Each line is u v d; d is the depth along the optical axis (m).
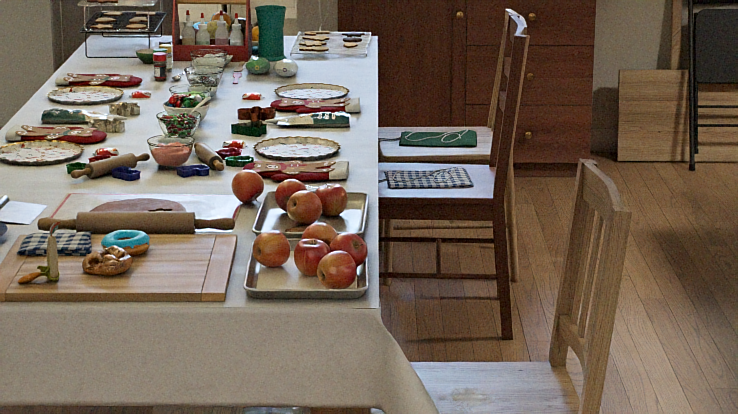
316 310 3.086
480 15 6.728
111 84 4.997
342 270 3.131
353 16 6.740
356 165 4.106
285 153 4.220
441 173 5.200
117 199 3.794
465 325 5.197
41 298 3.109
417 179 5.122
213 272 3.227
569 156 6.891
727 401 4.610
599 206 3.398
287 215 3.672
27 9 5.856
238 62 5.395
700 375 4.797
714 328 5.179
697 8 7.196
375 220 3.641
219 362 3.116
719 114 7.171
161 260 3.300
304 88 4.999
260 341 3.104
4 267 3.254
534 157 6.893
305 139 4.341
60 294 3.108
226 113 4.667
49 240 3.150
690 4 7.111
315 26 7.226
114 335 3.101
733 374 4.805
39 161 4.133
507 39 5.188
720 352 4.977
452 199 4.953
